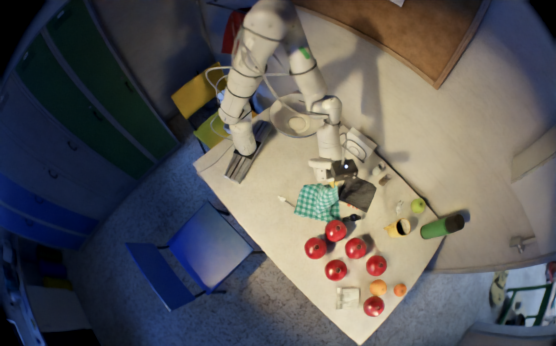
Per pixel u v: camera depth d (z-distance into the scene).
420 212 0.870
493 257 0.670
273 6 0.266
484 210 0.627
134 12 0.806
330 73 0.901
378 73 0.693
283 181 0.964
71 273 1.358
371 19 0.508
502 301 1.265
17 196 0.485
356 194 0.936
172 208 1.660
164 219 1.625
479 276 1.419
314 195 0.924
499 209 0.544
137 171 1.595
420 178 0.896
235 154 0.964
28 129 0.434
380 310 0.696
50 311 0.689
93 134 0.985
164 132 1.561
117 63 0.799
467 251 0.848
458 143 0.593
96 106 0.875
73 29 0.356
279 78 1.261
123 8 0.700
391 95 0.723
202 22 1.337
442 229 0.710
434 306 1.367
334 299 0.791
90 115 0.874
